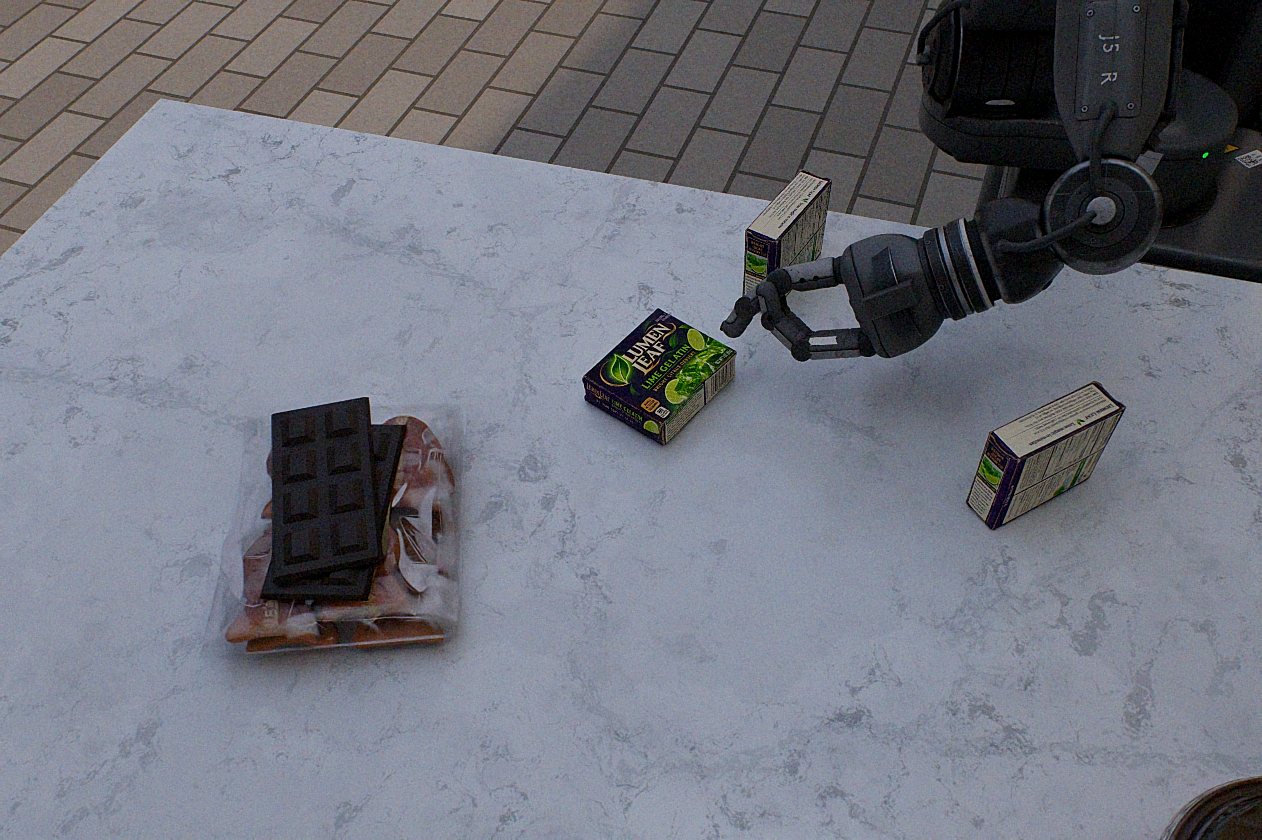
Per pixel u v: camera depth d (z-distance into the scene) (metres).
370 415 0.695
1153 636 0.634
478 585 0.670
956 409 0.750
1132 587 0.656
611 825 0.572
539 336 0.808
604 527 0.695
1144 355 0.778
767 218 0.775
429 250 0.874
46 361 0.806
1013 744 0.594
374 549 0.624
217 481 0.728
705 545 0.684
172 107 1.016
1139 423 0.737
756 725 0.606
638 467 0.725
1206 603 0.647
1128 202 0.597
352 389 0.779
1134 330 0.794
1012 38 0.829
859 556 0.675
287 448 0.675
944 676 0.622
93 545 0.697
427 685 0.627
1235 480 0.704
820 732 0.602
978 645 0.634
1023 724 0.602
